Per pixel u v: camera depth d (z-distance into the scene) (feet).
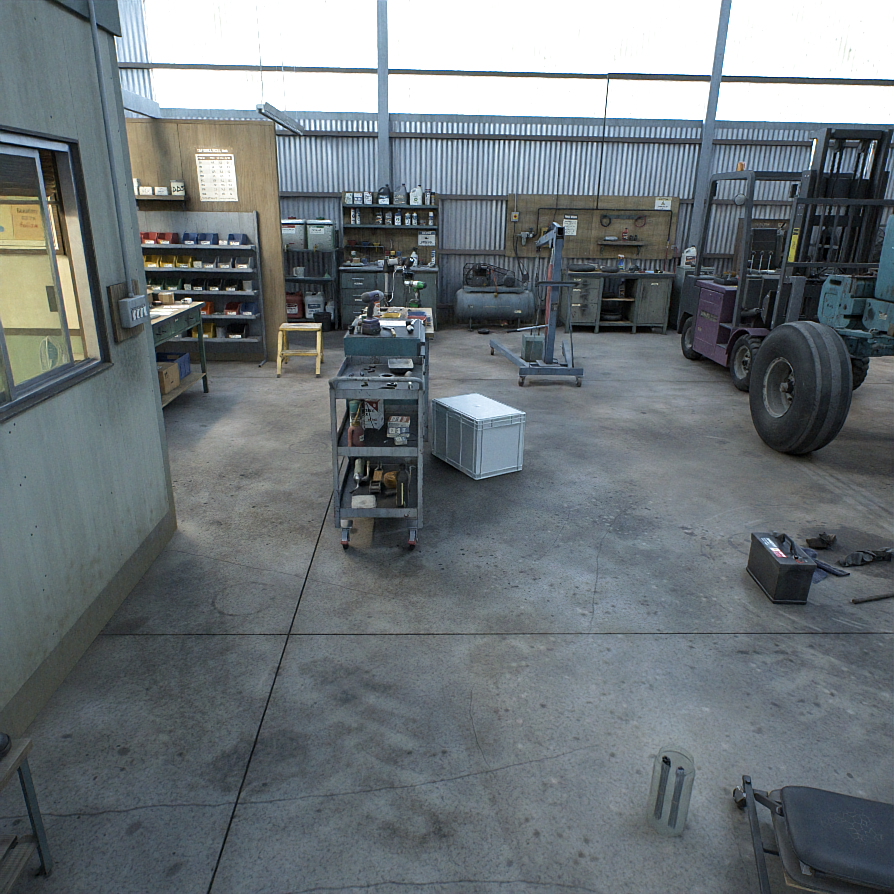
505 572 11.179
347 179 32.690
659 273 32.206
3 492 7.226
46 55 7.998
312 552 11.712
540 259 34.251
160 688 8.367
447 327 34.006
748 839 6.489
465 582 10.859
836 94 32.041
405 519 13.013
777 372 17.259
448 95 31.580
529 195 32.793
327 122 31.859
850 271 21.005
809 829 5.323
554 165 32.751
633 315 32.884
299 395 21.371
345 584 10.740
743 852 6.356
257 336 25.444
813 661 9.090
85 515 9.000
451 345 29.569
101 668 8.706
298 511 13.271
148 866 6.120
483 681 8.592
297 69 30.751
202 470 15.225
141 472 10.799
